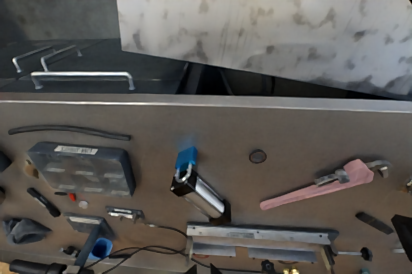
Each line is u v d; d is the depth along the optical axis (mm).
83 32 1109
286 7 311
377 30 317
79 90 474
